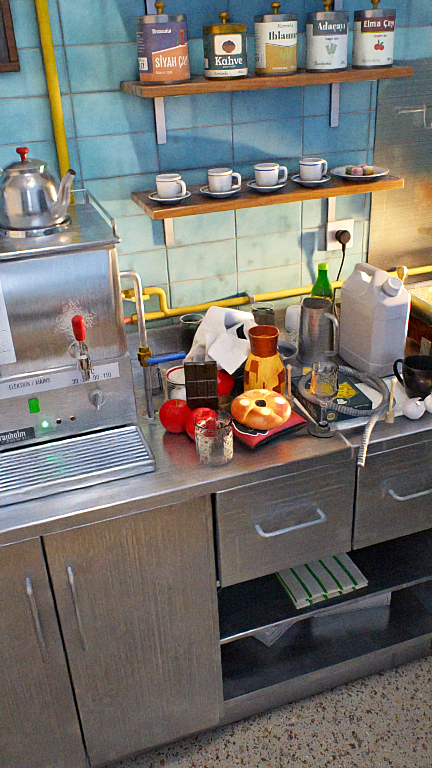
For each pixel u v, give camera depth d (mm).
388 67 1634
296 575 1908
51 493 1400
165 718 1709
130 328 1927
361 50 1616
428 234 2114
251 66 1729
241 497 1482
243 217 1896
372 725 1906
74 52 1586
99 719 1633
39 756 1620
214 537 1598
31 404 1472
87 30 1575
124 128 1693
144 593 1509
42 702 1548
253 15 1679
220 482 1435
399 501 1595
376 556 1971
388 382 1760
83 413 1531
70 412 1519
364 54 1616
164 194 1608
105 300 1435
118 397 1543
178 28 1442
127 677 1603
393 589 1867
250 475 1453
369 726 1904
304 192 1679
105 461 1451
